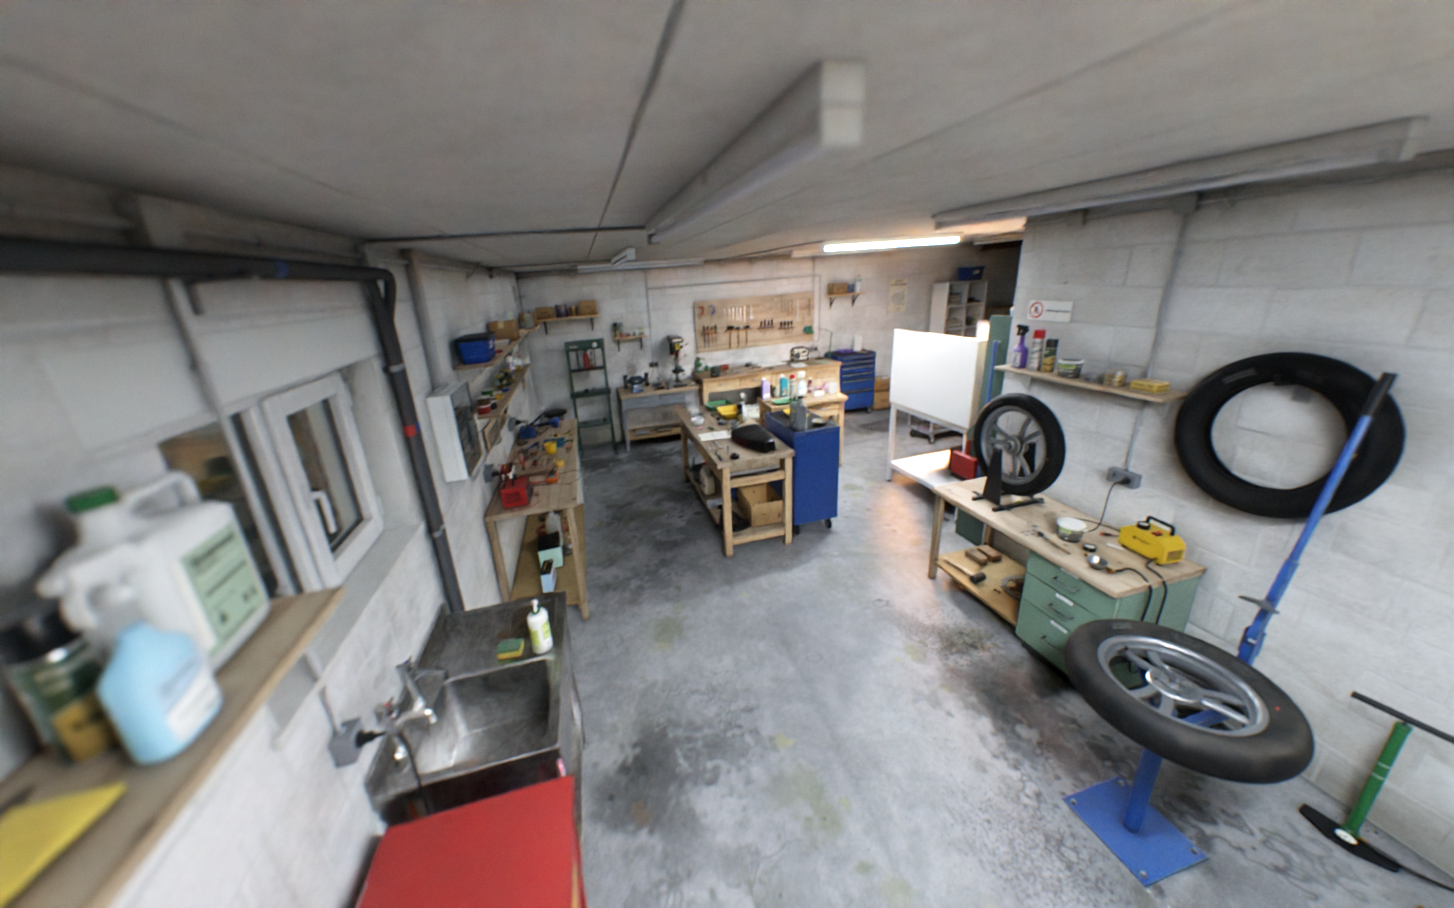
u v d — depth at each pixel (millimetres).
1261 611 1790
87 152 661
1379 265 1760
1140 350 2554
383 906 1134
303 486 1431
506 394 3512
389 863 1220
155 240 875
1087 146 1117
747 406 7351
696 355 7260
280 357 1253
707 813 2170
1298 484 2037
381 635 1592
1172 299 2388
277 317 1261
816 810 2149
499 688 1855
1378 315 1777
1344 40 601
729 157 873
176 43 413
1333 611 1985
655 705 2740
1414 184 1666
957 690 2691
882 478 5405
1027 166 1320
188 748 618
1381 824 1930
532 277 6398
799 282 7341
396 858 1230
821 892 1866
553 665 1829
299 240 1410
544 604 2164
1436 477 1698
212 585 756
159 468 868
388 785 1423
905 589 3550
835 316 7649
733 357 7416
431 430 2330
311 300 1432
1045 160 1252
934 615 3270
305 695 1164
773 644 3122
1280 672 2171
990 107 765
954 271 7956
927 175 1343
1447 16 553
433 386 2431
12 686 622
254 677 729
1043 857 1922
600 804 2241
